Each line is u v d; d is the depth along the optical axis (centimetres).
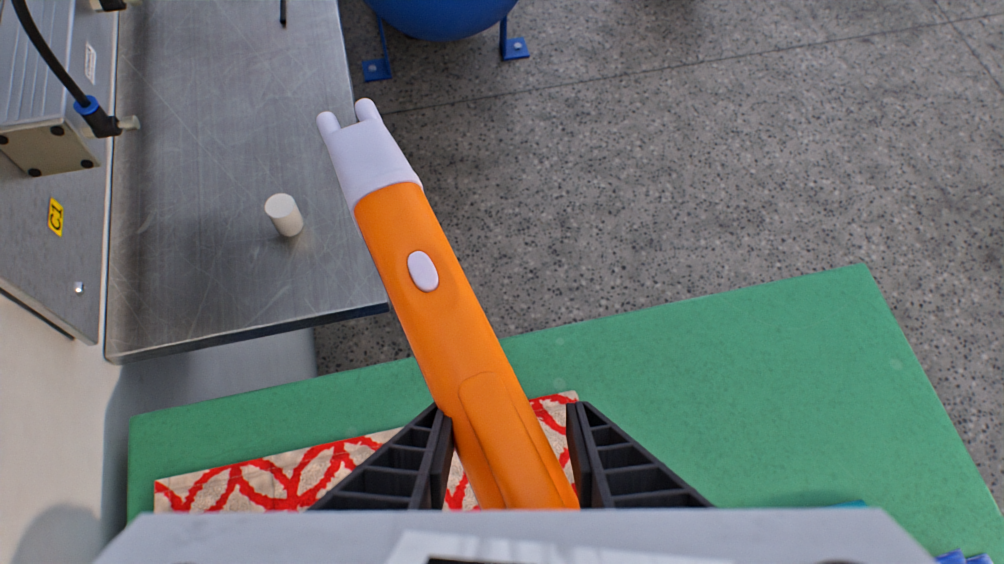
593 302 142.2
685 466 47.1
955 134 165.9
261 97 61.9
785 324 52.4
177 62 63.6
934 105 170.1
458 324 14.7
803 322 52.5
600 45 177.2
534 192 155.0
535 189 155.3
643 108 167.5
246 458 46.7
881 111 168.8
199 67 63.4
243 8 67.2
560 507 12.2
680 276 145.6
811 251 149.3
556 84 170.5
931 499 46.5
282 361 105.9
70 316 43.1
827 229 152.1
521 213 152.2
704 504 10.2
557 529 5.9
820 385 50.2
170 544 5.7
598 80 171.4
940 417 49.2
